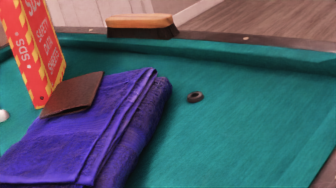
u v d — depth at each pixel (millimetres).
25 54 881
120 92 714
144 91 732
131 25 1077
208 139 669
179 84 877
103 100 721
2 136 862
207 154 634
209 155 630
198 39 978
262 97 746
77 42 1263
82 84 783
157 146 687
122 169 583
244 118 699
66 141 621
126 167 592
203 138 676
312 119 645
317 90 720
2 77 1241
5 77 1232
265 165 575
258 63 851
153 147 687
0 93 1112
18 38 863
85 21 3015
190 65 953
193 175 596
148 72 767
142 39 1077
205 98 795
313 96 706
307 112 666
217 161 612
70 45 1320
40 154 607
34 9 952
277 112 690
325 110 657
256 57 833
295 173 484
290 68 804
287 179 478
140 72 764
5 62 1387
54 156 587
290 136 620
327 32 2856
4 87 1149
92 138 603
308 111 668
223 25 3484
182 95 829
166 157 653
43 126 721
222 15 3745
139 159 665
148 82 757
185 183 584
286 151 591
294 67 793
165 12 3610
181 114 763
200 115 743
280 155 586
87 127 658
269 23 3281
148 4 3422
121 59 1100
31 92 923
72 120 695
